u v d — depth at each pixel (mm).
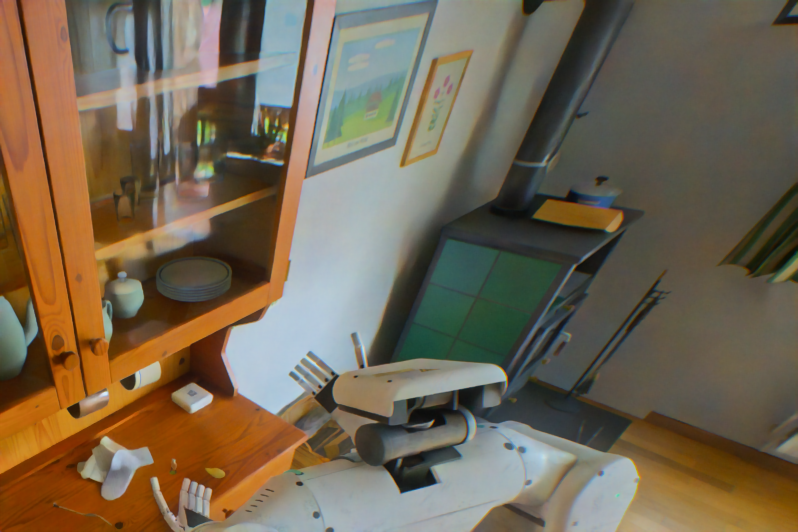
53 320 762
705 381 2138
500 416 2474
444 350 2190
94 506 1190
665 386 2255
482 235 1854
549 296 1782
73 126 613
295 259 1653
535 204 2033
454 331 2114
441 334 2167
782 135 1691
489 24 1592
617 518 539
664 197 1982
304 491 490
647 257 2103
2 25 509
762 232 1728
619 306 2254
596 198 1814
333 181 1543
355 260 1912
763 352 1962
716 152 1823
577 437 2313
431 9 1354
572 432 2349
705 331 2066
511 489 511
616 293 2241
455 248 1957
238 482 1208
